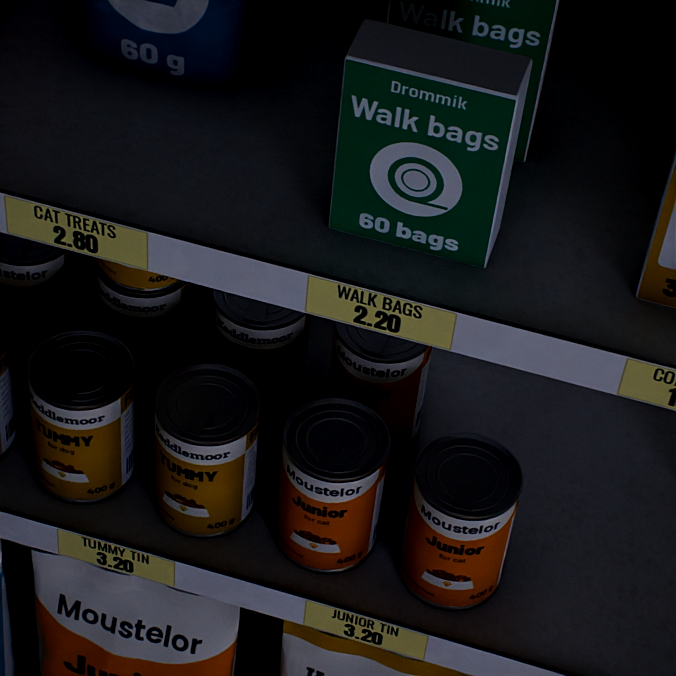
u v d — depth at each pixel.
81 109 1.111
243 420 1.221
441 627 1.241
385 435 1.222
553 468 1.351
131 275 1.285
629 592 1.275
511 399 1.398
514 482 1.201
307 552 1.252
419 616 1.246
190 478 1.231
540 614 1.255
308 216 1.058
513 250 1.050
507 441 1.367
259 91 1.138
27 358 1.387
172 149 1.091
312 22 1.194
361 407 1.237
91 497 1.290
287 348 1.309
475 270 1.035
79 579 1.372
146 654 1.378
